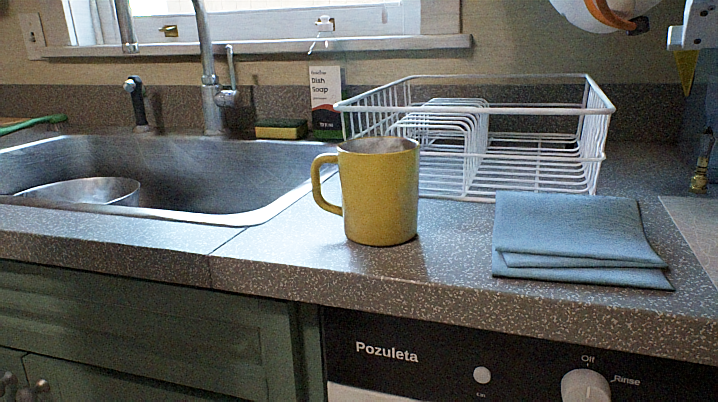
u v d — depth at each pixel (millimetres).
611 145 883
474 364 485
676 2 839
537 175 647
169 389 641
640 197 619
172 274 526
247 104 1139
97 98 1275
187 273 519
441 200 635
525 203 516
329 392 562
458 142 952
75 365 697
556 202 508
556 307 399
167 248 522
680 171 717
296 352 561
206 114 1077
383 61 1028
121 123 1274
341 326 523
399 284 440
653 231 519
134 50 857
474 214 584
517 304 409
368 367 528
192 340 598
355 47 1008
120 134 1143
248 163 1047
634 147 862
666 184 664
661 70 875
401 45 977
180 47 1140
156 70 1216
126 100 1247
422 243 510
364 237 501
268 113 1128
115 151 1156
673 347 379
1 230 595
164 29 1220
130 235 561
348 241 522
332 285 464
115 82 1267
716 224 525
